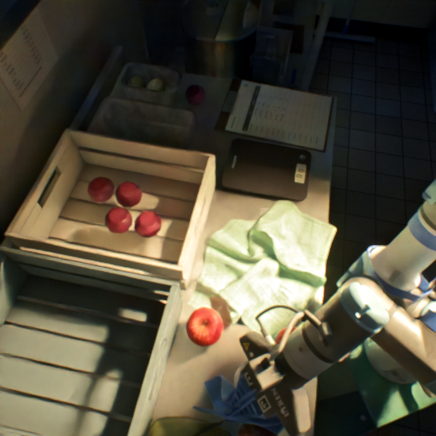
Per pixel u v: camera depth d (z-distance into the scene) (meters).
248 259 0.840
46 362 0.726
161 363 0.657
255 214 0.905
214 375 0.718
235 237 0.870
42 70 0.855
